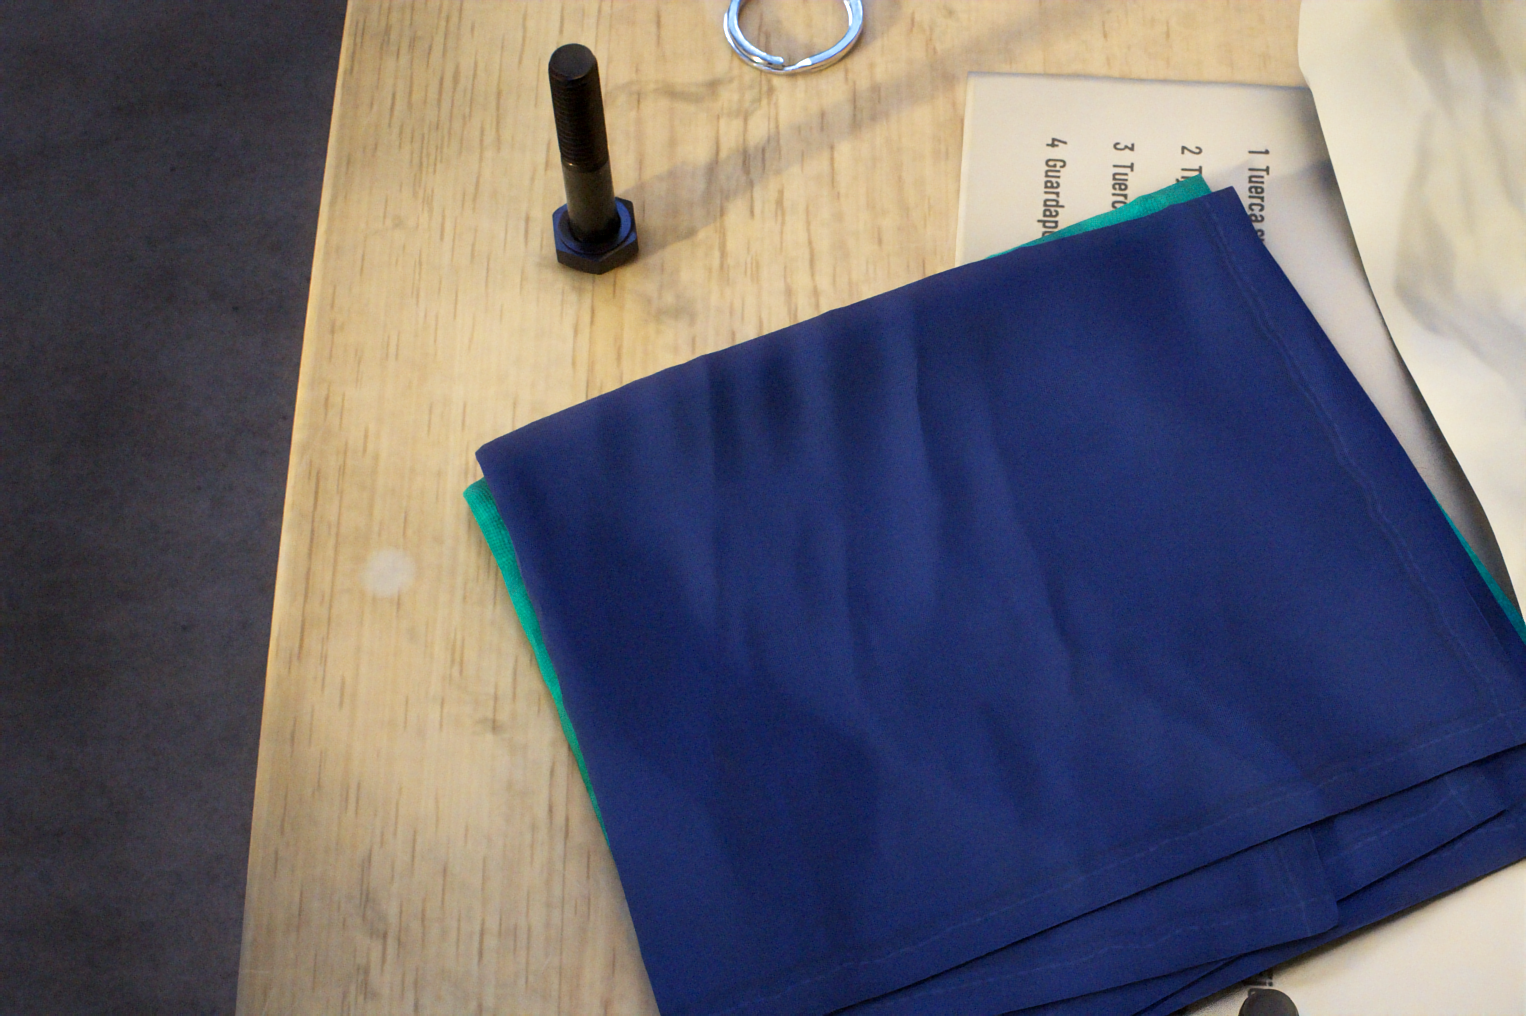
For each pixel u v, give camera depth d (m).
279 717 0.571
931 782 0.563
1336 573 0.594
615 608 0.575
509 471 0.581
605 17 0.663
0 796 1.386
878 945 0.546
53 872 1.369
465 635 0.583
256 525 1.469
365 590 0.586
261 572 1.456
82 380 1.505
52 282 1.535
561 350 0.617
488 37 0.658
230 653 1.433
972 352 0.607
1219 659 0.580
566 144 0.598
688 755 0.555
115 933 1.356
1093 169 0.649
